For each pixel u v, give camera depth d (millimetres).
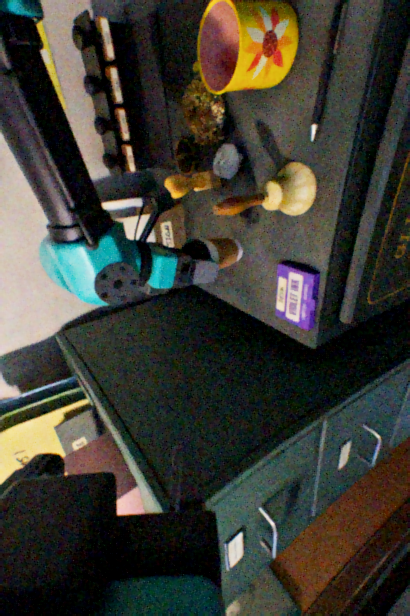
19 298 899
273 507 671
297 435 609
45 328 972
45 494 101
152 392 719
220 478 544
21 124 272
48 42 736
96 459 665
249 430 617
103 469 646
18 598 76
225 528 585
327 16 430
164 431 629
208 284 871
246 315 967
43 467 162
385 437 904
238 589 722
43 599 76
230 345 844
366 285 589
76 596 78
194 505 130
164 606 91
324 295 577
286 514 725
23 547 85
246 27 417
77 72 779
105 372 791
